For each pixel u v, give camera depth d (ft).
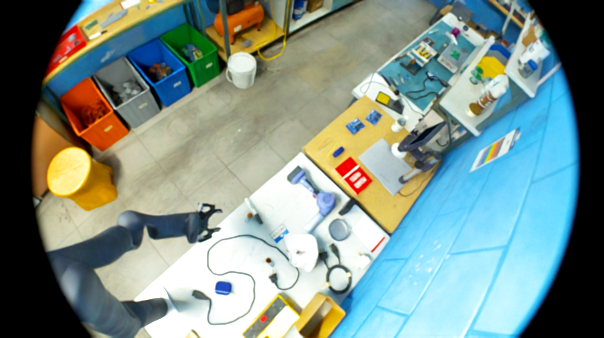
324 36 9.331
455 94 3.861
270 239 3.355
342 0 9.496
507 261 1.361
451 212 2.615
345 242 3.509
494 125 3.436
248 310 2.943
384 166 4.042
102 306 1.118
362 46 9.466
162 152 6.415
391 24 10.479
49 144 4.549
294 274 3.223
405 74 5.448
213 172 6.440
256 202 3.529
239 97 7.528
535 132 2.170
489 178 2.400
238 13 7.103
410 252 2.707
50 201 5.308
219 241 3.217
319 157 3.960
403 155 3.595
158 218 2.090
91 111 6.058
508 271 1.291
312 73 8.427
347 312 2.792
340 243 3.491
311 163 3.929
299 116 7.612
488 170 2.557
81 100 5.990
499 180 2.187
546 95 2.436
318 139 4.095
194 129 6.843
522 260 1.251
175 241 5.599
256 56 8.331
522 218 1.521
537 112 2.406
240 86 7.580
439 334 1.373
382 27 10.247
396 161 4.122
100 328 1.209
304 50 8.826
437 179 3.954
